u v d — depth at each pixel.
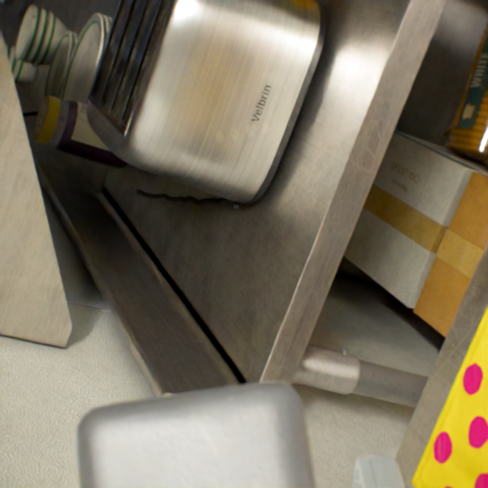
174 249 1.519
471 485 0.829
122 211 1.802
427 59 2.099
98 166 2.020
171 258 1.521
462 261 1.623
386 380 1.270
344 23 1.197
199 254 1.425
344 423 1.331
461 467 0.845
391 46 1.084
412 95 2.115
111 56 1.351
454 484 0.848
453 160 1.732
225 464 0.103
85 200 1.880
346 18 1.196
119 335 1.337
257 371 1.174
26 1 3.099
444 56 2.109
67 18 2.635
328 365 1.232
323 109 1.190
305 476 0.103
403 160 1.855
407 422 1.429
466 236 1.631
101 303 1.426
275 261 1.203
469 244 1.618
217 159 1.221
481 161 1.895
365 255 1.891
